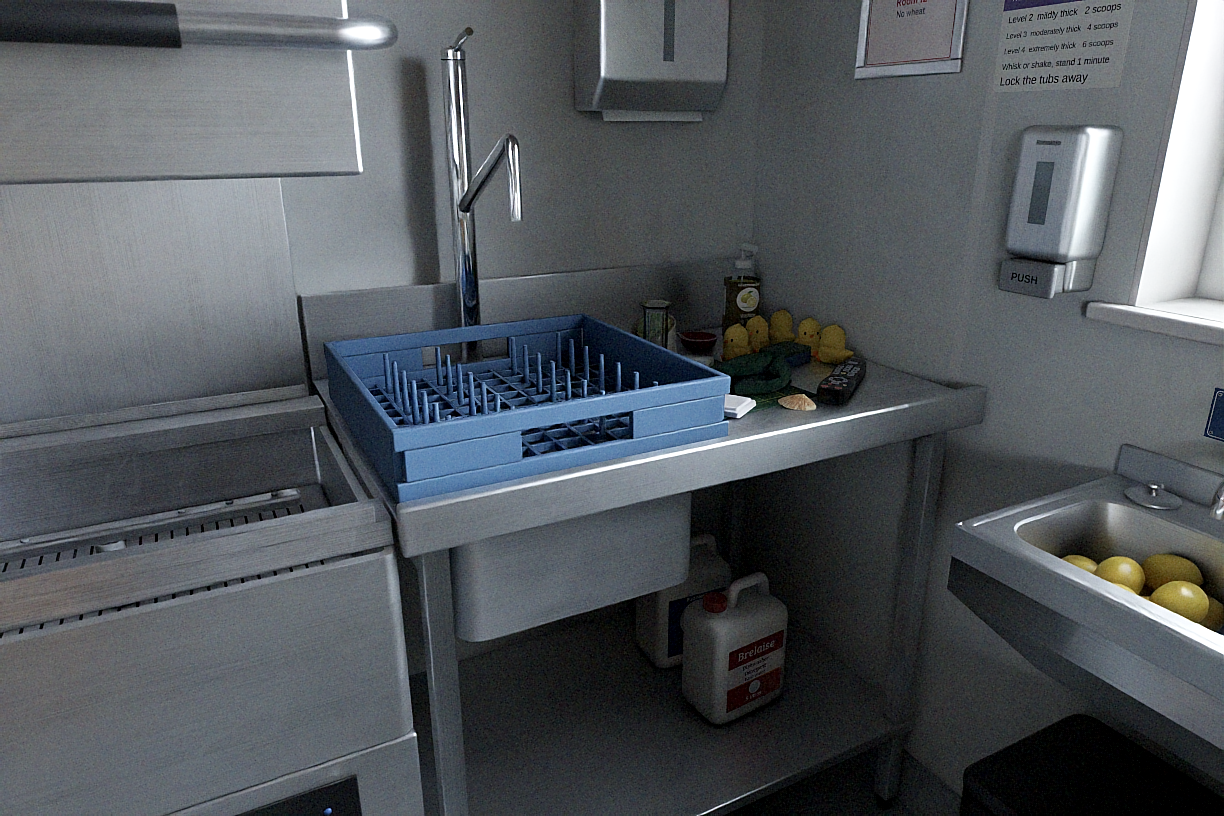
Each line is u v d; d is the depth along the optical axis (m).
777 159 1.821
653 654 1.816
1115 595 0.909
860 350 1.684
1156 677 0.870
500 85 1.566
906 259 1.540
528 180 1.646
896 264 1.564
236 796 0.971
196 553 0.889
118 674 0.867
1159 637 0.859
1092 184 1.147
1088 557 1.162
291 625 0.942
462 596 1.177
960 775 1.619
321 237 1.493
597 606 1.281
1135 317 1.149
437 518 0.986
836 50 1.616
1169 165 1.124
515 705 1.708
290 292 1.405
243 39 0.688
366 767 1.044
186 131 0.747
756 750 1.584
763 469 1.216
